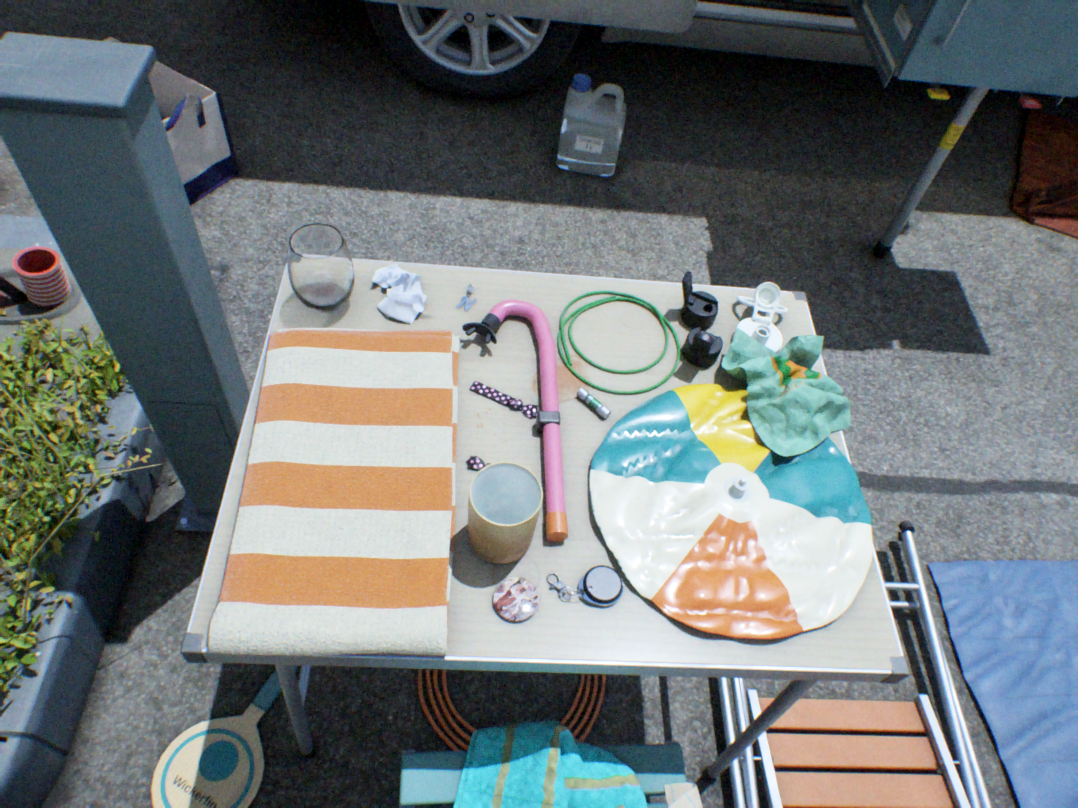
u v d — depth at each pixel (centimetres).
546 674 154.7
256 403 101.3
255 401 101.5
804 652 89.6
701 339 107.0
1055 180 271.7
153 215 100.4
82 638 140.8
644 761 103.5
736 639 89.6
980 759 154.2
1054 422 208.1
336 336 106.3
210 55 263.6
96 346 164.7
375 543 89.6
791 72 297.5
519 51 252.6
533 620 88.4
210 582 86.9
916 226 250.7
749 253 234.4
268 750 141.3
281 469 93.7
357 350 105.4
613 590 90.1
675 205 243.8
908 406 205.8
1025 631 169.1
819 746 149.4
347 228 222.1
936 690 161.4
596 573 91.1
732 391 109.5
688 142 264.0
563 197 240.3
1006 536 185.4
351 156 240.8
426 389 102.8
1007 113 297.1
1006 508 190.1
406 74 269.4
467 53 256.4
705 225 239.8
